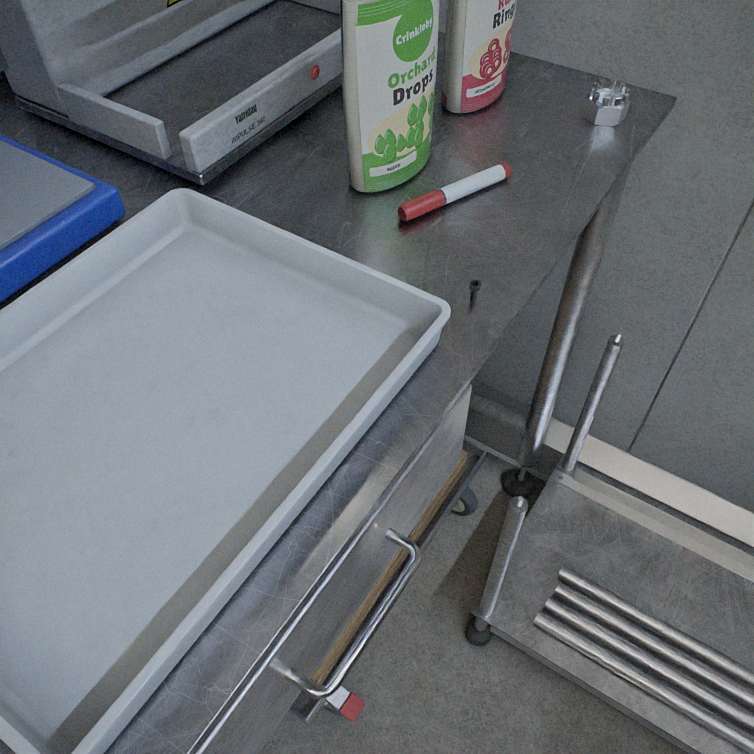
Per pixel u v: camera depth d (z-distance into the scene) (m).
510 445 1.528
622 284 1.133
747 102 0.849
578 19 0.896
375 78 0.616
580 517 1.335
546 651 1.174
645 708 1.115
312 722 1.220
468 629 1.301
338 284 0.607
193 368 0.559
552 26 0.921
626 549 1.292
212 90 0.813
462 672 1.272
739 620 1.205
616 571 1.264
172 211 0.657
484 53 0.760
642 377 1.243
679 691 1.131
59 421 0.527
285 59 0.861
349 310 0.600
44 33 0.707
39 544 0.461
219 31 0.908
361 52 0.595
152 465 0.500
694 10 0.815
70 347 0.575
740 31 0.803
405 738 1.202
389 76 0.622
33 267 0.616
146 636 0.422
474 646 1.302
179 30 0.849
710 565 1.270
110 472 0.497
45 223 0.622
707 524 1.333
